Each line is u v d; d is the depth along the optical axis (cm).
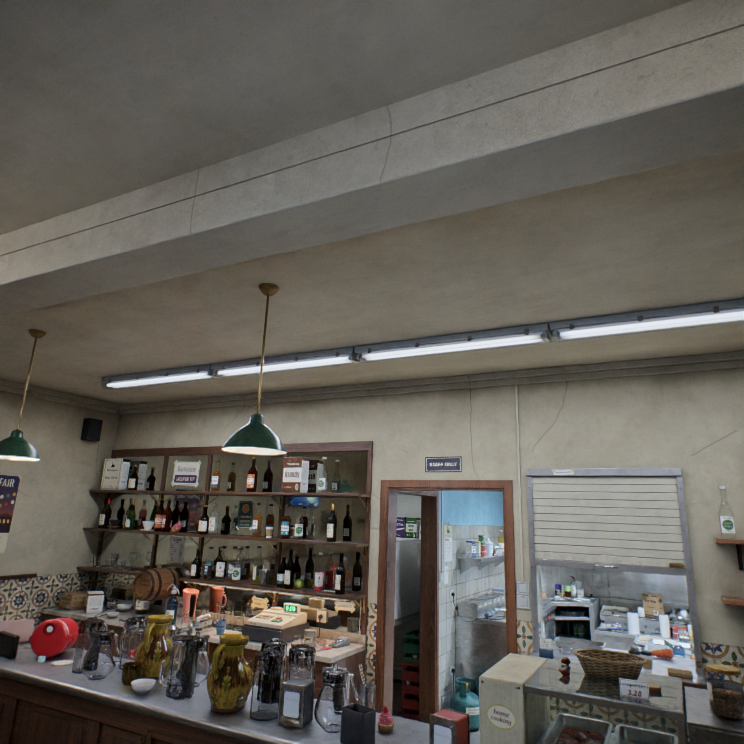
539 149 135.0
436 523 549.6
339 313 316.1
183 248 192.5
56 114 164.9
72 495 566.5
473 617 567.4
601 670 175.7
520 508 398.8
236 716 215.8
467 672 554.7
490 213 208.3
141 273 214.1
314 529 472.6
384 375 449.1
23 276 223.2
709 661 329.8
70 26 134.7
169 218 189.0
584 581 778.3
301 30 133.1
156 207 193.8
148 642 258.2
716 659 328.6
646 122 124.9
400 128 151.7
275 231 178.5
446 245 233.6
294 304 305.2
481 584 659.6
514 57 138.5
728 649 327.1
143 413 606.5
